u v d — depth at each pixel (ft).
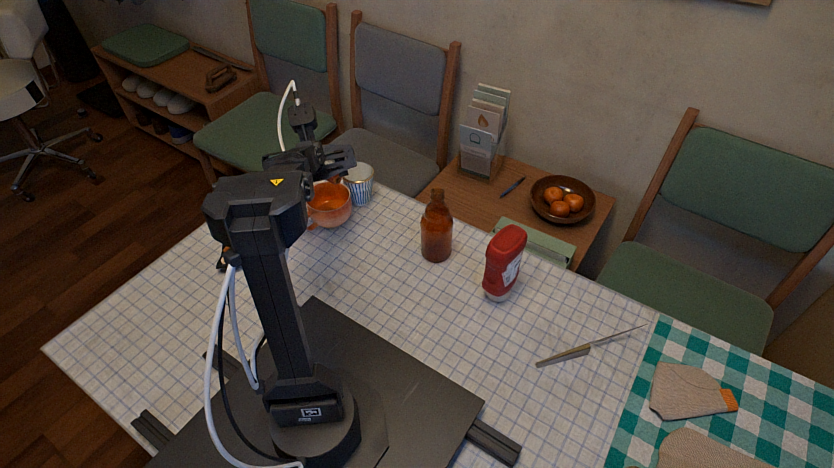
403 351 2.764
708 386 2.686
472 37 4.759
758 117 3.744
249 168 5.674
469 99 5.268
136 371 2.835
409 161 5.589
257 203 1.541
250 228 1.521
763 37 3.404
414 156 5.666
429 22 4.937
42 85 6.700
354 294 3.181
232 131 6.030
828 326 3.892
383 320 3.043
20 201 7.432
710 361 2.808
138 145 8.341
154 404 2.698
